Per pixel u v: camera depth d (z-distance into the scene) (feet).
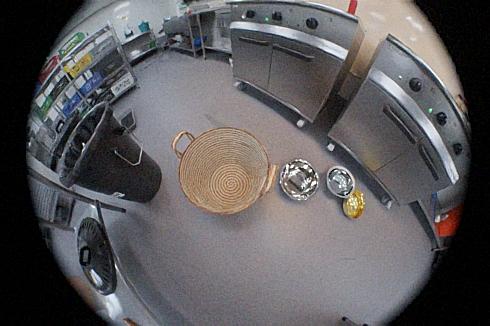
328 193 2.449
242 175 2.656
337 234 1.962
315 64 1.792
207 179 2.471
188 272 1.593
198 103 3.878
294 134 3.253
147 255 1.626
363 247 1.679
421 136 0.791
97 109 1.167
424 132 0.714
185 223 2.123
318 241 1.938
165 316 0.806
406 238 1.362
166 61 6.741
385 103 1.191
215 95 4.080
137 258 1.522
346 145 2.325
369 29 1.511
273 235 2.065
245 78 3.452
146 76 5.699
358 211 2.044
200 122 3.437
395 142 1.307
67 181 0.469
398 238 1.483
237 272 1.680
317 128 3.392
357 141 2.039
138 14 4.739
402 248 1.246
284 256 1.838
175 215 2.186
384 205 1.983
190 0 4.559
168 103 3.969
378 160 1.781
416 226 1.403
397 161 1.384
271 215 2.266
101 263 0.582
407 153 1.138
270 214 2.276
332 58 1.481
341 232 1.972
